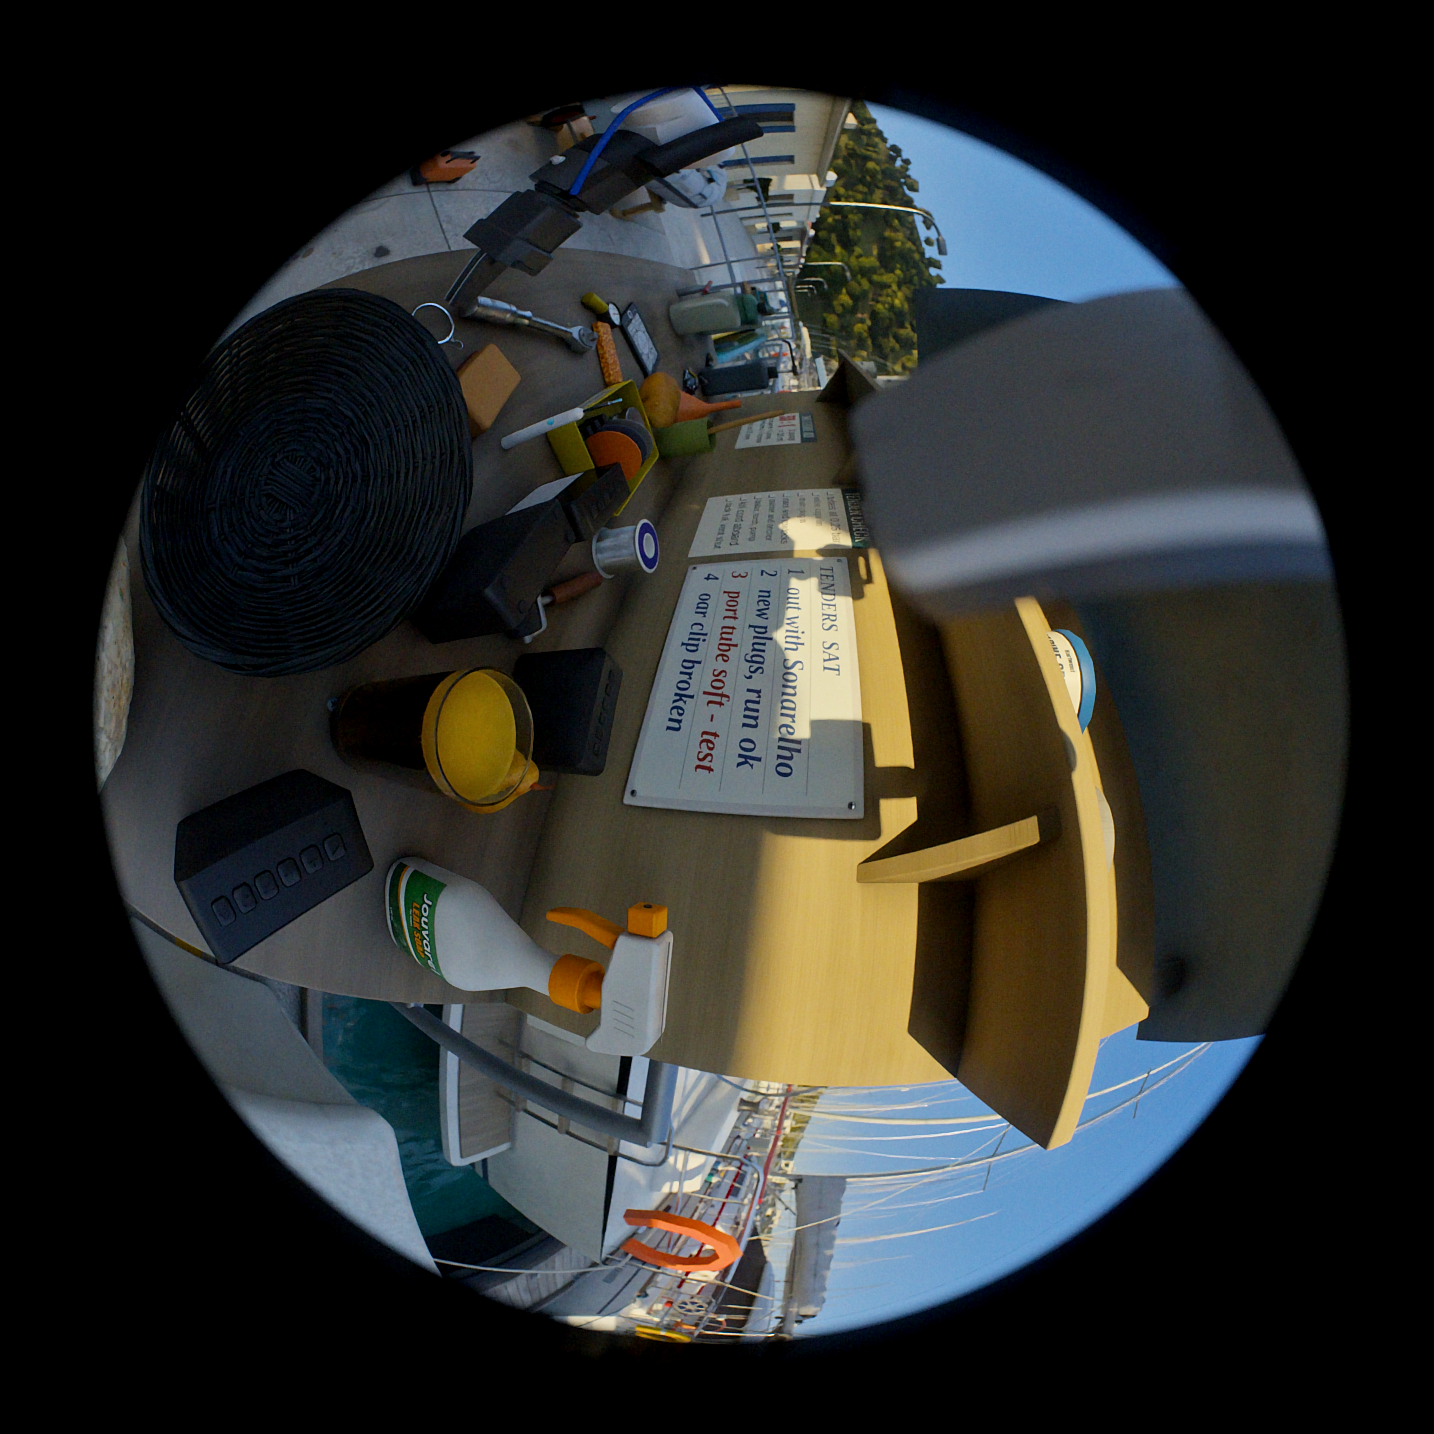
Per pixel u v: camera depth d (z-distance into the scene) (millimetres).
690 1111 1683
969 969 247
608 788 417
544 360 314
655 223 1681
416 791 245
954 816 324
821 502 635
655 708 451
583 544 467
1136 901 212
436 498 197
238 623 81
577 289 312
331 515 145
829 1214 2417
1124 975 177
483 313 185
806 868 332
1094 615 424
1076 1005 100
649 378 509
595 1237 485
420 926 182
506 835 346
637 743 431
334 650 131
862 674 428
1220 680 165
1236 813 126
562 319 313
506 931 189
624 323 443
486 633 235
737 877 341
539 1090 326
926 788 345
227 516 63
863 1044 236
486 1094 951
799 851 342
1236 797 130
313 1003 389
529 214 79
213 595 63
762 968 292
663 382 508
